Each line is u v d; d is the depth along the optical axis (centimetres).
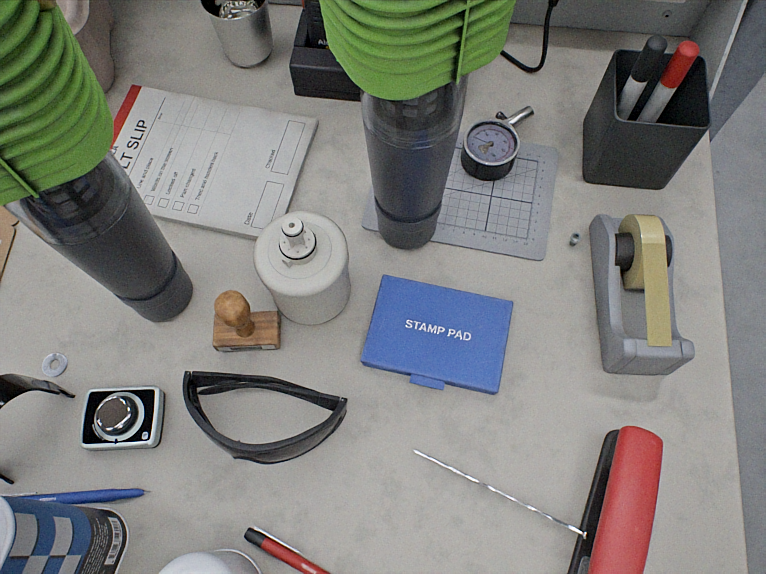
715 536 48.6
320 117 65.1
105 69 64.9
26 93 28.1
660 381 53.5
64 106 30.3
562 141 63.3
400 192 48.2
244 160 62.3
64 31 30.6
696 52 48.6
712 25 62.4
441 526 49.3
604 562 42.7
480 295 55.2
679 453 51.1
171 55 68.9
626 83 53.7
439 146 42.9
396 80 33.9
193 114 64.6
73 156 32.9
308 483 50.8
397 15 29.8
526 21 69.0
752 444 129.0
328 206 60.9
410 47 31.8
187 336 56.0
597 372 53.9
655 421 52.1
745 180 153.8
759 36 62.6
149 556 48.9
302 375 54.3
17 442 52.6
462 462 51.2
